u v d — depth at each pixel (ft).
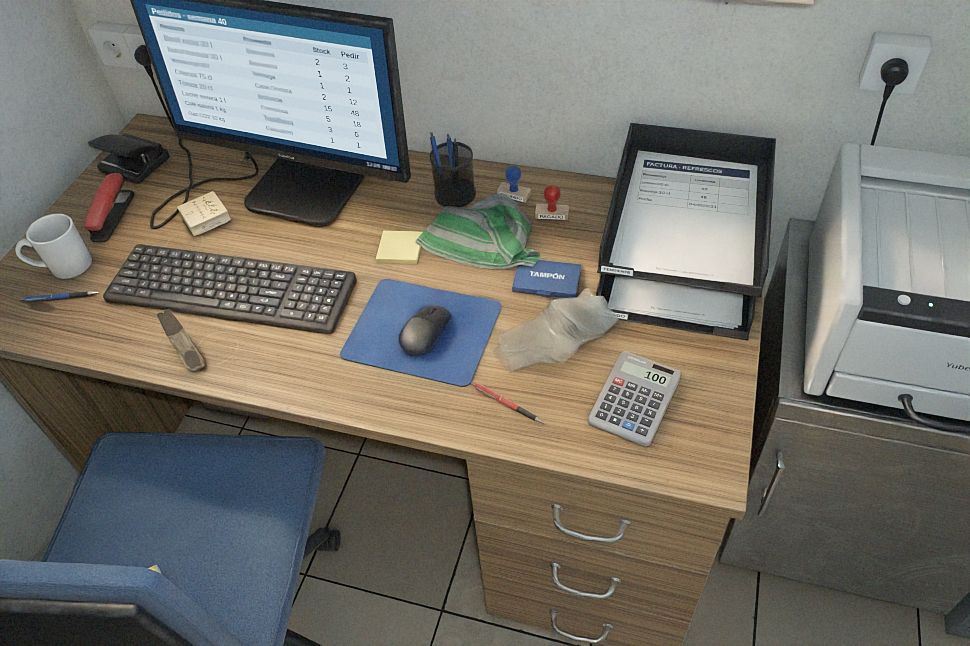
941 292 3.826
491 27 4.735
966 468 4.217
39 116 5.385
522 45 4.767
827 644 5.645
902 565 5.085
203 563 4.646
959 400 3.939
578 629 5.475
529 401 4.161
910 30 4.099
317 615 5.968
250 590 4.529
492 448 3.990
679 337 4.384
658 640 5.235
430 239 4.973
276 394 4.275
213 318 4.654
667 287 4.592
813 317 4.319
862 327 3.766
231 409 7.122
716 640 5.702
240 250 5.015
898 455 4.290
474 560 6.183
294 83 4.609
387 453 6.845
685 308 4.483
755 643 5.675
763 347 5.283
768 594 5.895
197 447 5.145
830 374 4.071
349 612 5.970
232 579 4.565
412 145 5.578
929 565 5.000
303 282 4.697
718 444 3.938
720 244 4.310
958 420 4.107
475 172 5.390
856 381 4.037
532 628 5.824
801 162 4.840
